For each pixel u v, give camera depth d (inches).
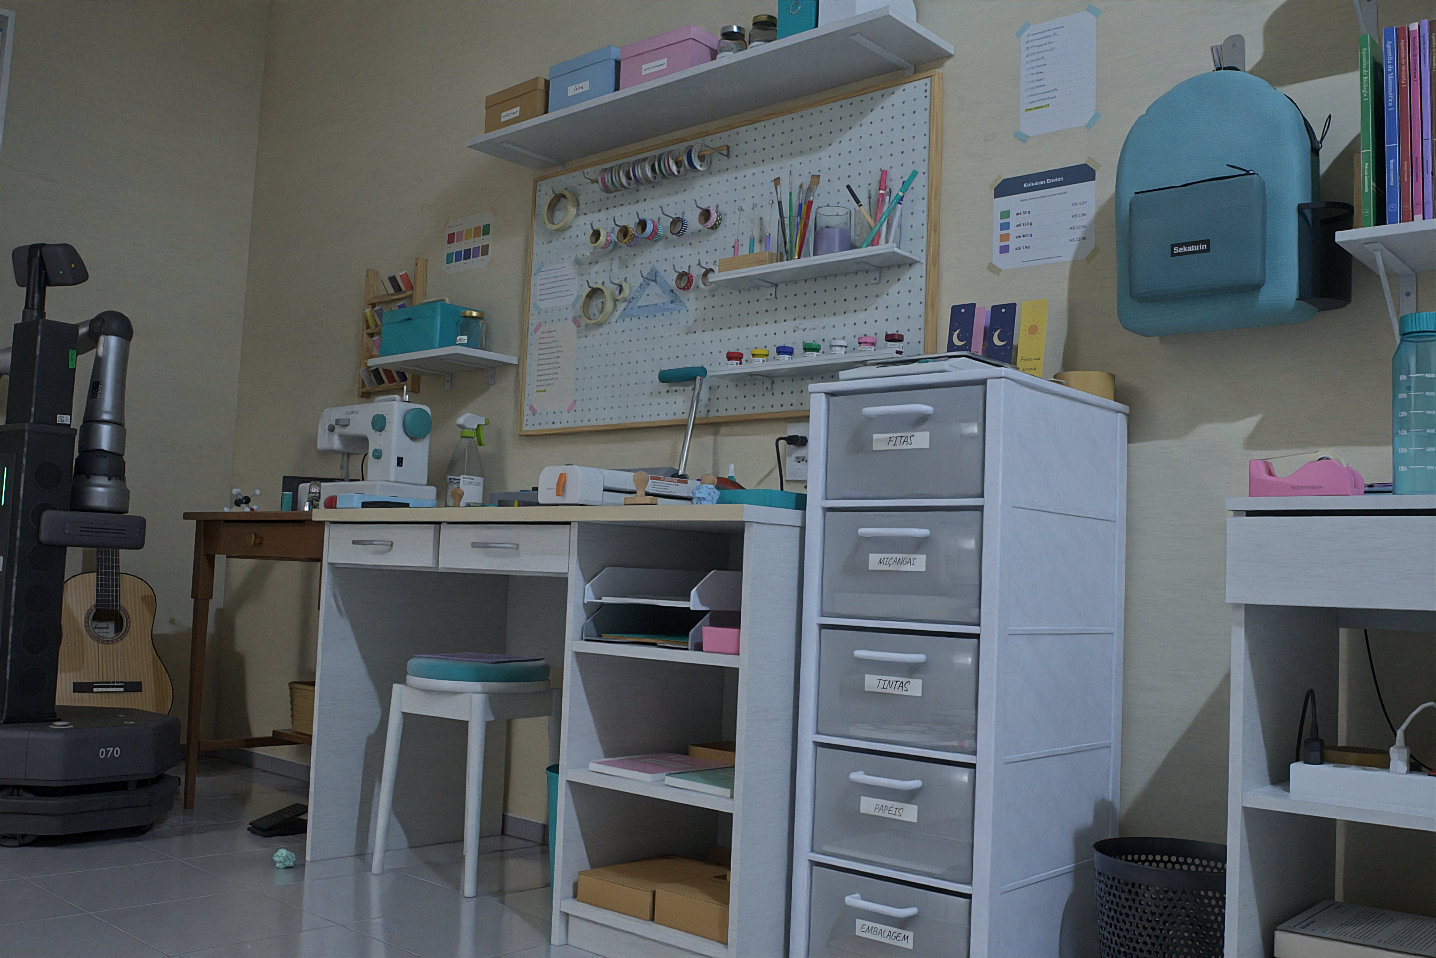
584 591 88.26
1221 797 78.09
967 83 94.88
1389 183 66.48
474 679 100.72
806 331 101.88
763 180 106.29
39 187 146.64
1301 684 67.77
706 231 110.14
